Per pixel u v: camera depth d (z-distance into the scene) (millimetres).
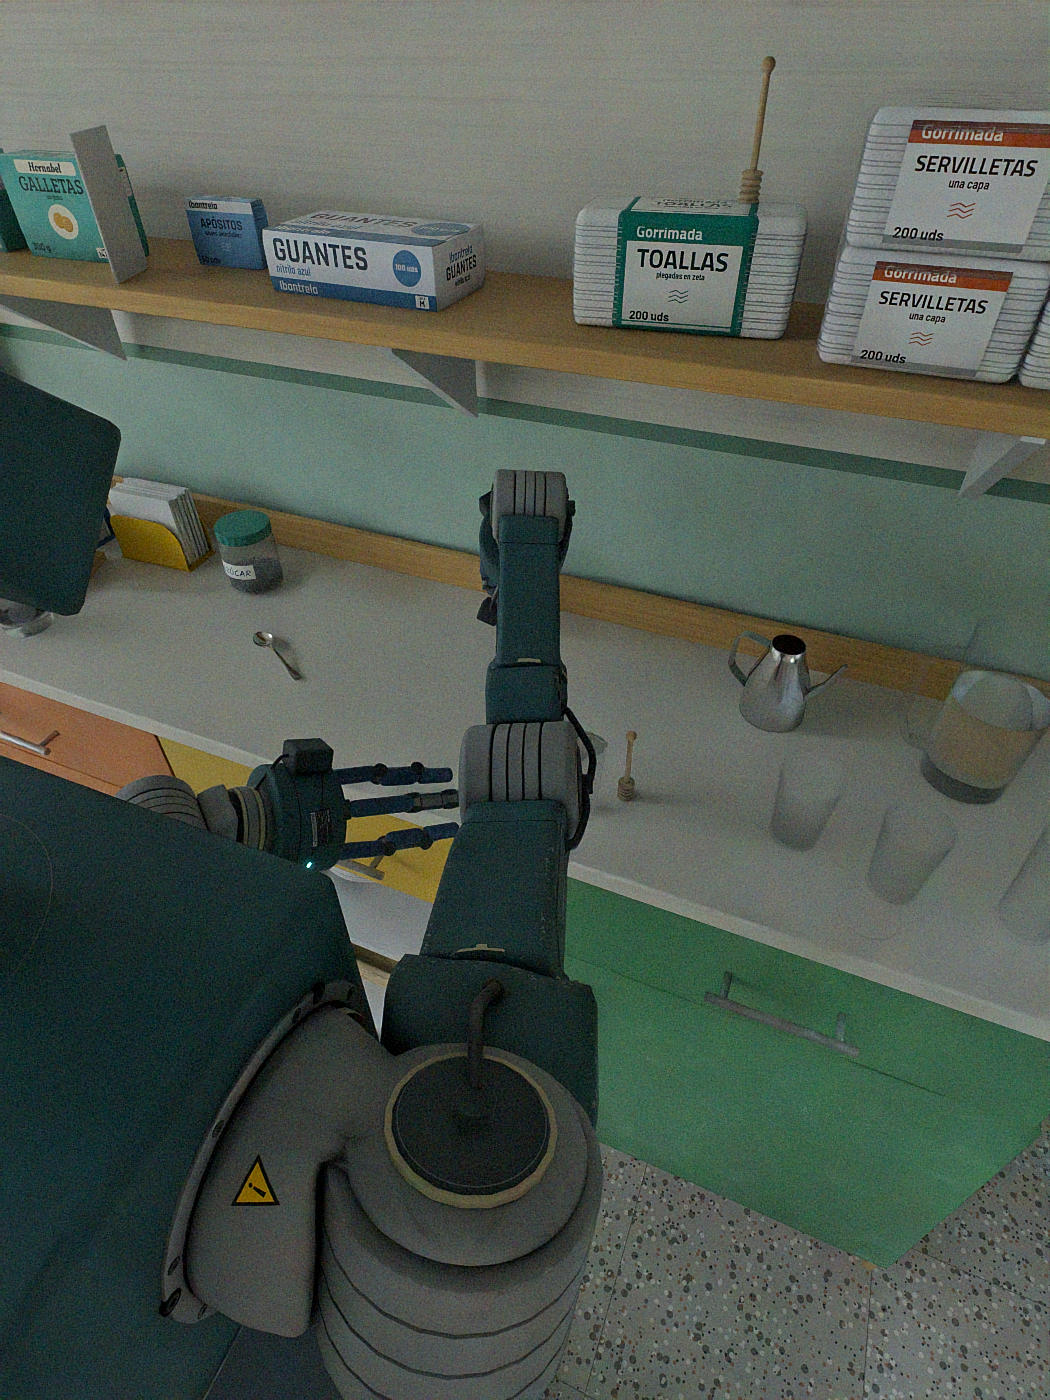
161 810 613
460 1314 240
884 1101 959
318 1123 273
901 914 837
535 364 783
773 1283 1326
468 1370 250
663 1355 1257
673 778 986
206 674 1147
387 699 1102
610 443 1088
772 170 825
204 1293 271
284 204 1059
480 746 570
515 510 745
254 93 985
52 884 306
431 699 1101
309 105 968
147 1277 255
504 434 1144
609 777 988
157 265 1015
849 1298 1309
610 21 801
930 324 658
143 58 1012
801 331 789
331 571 1352
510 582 686
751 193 744
